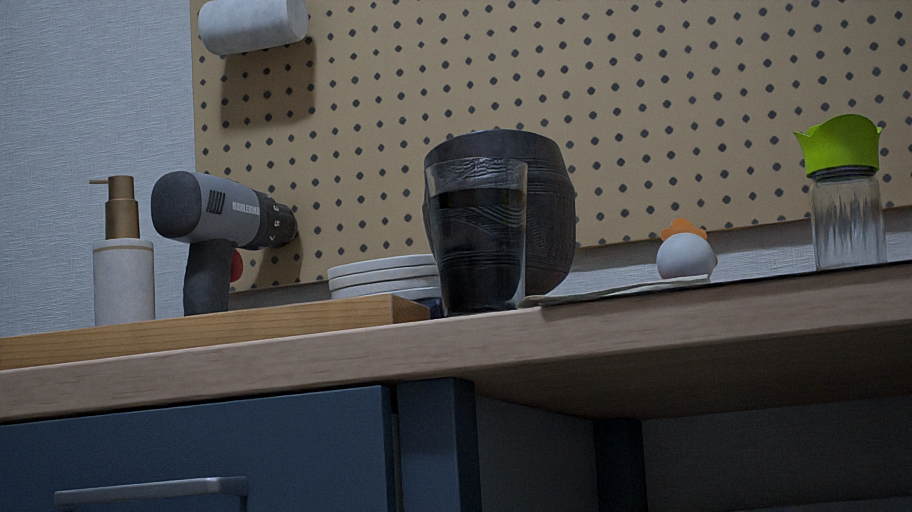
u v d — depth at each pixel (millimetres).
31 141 2215
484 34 2010
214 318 1606
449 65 2019
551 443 1744
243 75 2107
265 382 1493
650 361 1444
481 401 1600
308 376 1481
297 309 1583
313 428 1474
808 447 1846
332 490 1461
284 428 1483
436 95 2020
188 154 2137
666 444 1896
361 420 1461
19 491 1561
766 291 1361
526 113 1981
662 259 1637
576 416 1818
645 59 1942
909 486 1806
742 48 1907
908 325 1333
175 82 2156
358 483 1454
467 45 2015
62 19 2223
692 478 1882
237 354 1505
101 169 2176
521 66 1990
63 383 1559
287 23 2018
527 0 1997
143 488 1480
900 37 1851
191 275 1916
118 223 1849
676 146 1918
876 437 1824
